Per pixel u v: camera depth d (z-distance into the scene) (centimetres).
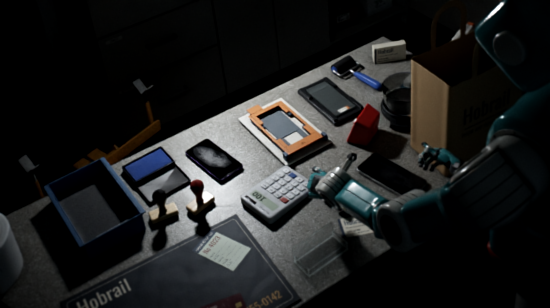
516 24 89.1
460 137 150.6
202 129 178.9
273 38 327.7
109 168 163.1
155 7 286.7
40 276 144.9
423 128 156.5
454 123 147.3
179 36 298.9
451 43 155.8
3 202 297.5
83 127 329.8
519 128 95.4
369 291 149.9
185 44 302.2
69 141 326.9
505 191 90.0
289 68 349.3
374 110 167.2
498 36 91.0
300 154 165.2
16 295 141.5
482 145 155.7
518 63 90.1
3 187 305.5
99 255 147.7
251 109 179.6
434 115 150.7
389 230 111.5
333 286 134.6
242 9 311.0
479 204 91.0
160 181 164.1
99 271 144.2
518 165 93.1
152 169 166.3
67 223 149.9
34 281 144.0
